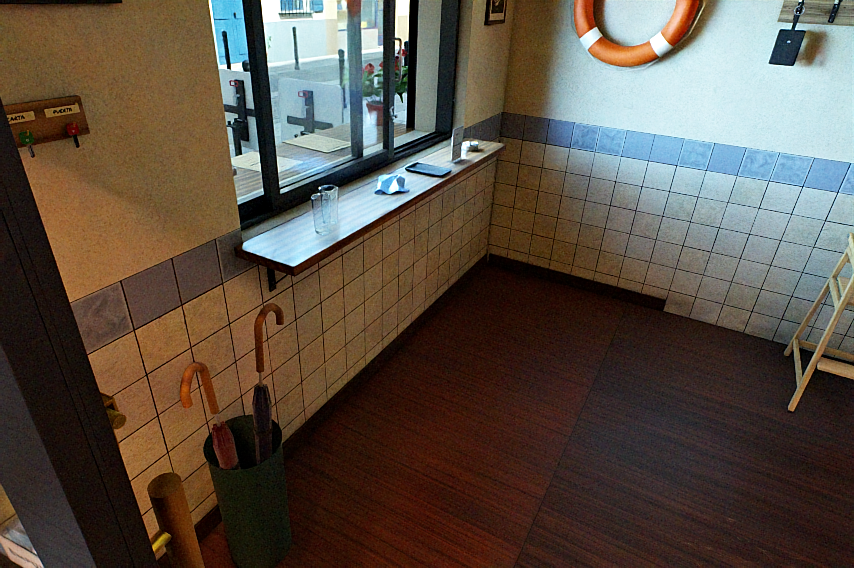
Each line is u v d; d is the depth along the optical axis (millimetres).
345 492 2062
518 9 3013
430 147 2706
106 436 392
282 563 1802
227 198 1558
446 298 3293
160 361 1505
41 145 1090
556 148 3235
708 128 2803
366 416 2426
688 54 2710
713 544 1928
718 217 2957
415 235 2706
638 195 3116
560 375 2739
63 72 1089
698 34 2655
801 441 2396
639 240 3223
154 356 1482
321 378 2286
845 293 2339
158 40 1246
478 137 3078
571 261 3496
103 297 1300
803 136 2620
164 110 1308
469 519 1979
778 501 2104
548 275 3608
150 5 1207
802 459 2302
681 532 1966
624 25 2794
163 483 542
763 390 2697
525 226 3552
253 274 1742
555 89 3096
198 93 1378
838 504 2103
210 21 1352
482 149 2712
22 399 329
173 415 1603
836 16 2366
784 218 2805
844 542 1956
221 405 1778
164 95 1297
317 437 2304
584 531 1954
